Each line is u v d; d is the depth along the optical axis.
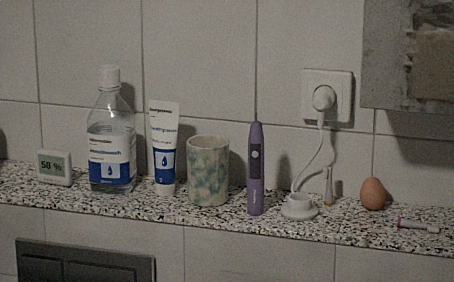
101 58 1.752
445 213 1.638
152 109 1.677
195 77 1.714
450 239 1.545
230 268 1.628
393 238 1.548
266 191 1.725
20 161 1.860
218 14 1.666
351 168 1.689
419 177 1.660
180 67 1.716
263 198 1.625
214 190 1.649
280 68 1.666
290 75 1.665
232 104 1.711
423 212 1.642
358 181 1.693
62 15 1.746
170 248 1.647
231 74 1.694
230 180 1.759
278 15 1.638
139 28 1.714
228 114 1.719
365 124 1.657
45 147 1.842
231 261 1.623
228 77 1.697
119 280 1.665
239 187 1.742
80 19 1.739
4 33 1.789
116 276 1.664
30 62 1.793
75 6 1.734
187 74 1.716
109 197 1.700
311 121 1.681
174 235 1.637
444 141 1.631
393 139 1.652
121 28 1.723
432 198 1.666
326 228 1.583
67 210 1.675
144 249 1.662
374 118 1.651
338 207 1.660
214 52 1.690
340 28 1.616
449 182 1.649
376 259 1.551
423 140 1.638
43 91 1.805
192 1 1.671
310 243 1.574
